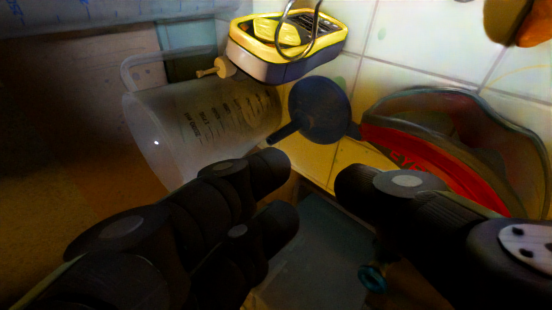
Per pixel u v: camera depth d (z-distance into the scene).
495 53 0.179
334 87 0.278
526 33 0.149
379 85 0.250
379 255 0.232
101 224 0.061
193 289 0.073
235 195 0.082
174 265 0.058
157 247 0.053
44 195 0.328
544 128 0.178
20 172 0.297
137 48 0.336
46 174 0.319
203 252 0.066
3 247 0.318
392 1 0.210
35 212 0.329
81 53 0.291
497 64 0.181
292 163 0.413
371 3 0.223
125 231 0.054
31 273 0.360
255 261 0.094
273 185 0.102
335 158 0.338
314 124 0.287
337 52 0.244
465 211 0.062
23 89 0.266
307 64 0.202
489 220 0.055
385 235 0.084
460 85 0.202
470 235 0.052
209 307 0.070
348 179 0.102
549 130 0.177
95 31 0.292
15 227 0.318
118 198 0.417
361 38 0.242
